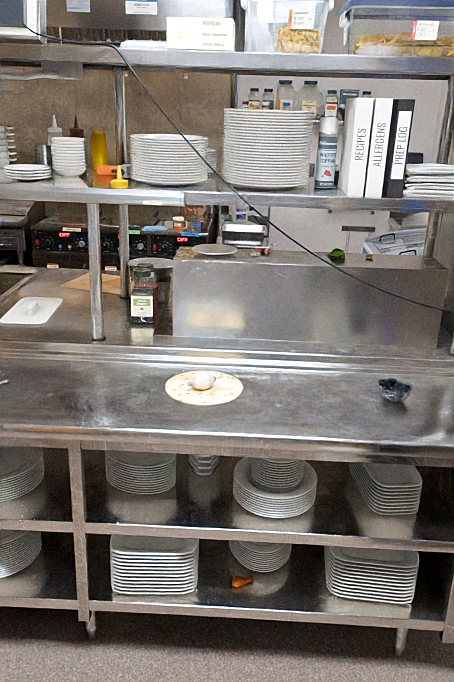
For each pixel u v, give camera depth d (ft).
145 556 6.272
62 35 14.420
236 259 7.186
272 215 16.280
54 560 6.947
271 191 6.706
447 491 6.565
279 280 7.107
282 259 7.256
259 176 6.489
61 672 6.489
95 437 5.626
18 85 7.306
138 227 13.473
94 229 6.724
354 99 6.354
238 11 14.602
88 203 6.613
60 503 6.347
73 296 8.743
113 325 7.674
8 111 15.636
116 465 6.413
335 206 6.499
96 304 7.020
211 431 5.601
